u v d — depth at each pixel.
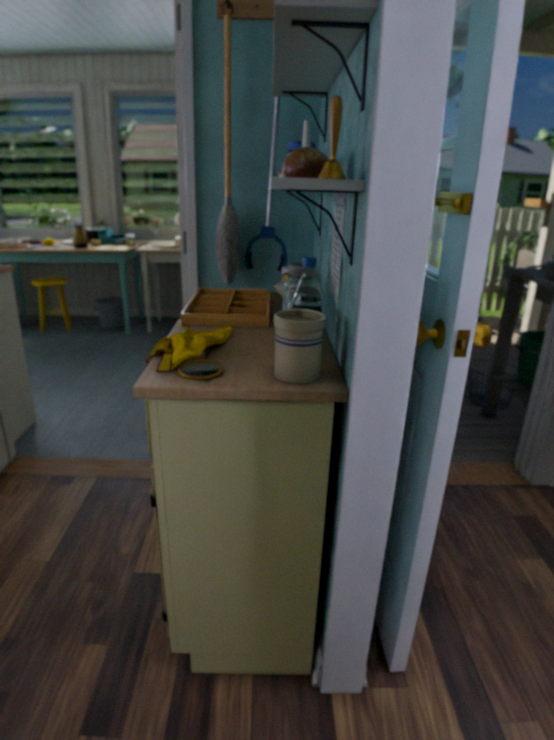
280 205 1.659
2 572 1.523
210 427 0.952
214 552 1.069
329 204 1.273
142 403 2.787
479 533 1.768
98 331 4.137
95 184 4.194
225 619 1.148
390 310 0.809
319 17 0.742
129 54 3.814
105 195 4.229
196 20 1.449
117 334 4.064
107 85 3.884
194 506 1.022
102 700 1.139
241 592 1.114
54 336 3.976
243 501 1.017
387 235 0.764
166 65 3.847
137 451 2.280
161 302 4.591
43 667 1.213
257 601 1.125
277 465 0.984
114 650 1.276
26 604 1.407
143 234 4.366
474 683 1.199
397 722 1.105
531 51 3.135
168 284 4.527
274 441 0.963
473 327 0.875
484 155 0.766
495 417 2.709
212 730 1.081
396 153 0.719
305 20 0.758
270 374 0.983
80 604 1.419
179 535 1.052
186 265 1.892
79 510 1.847
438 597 1.478
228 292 1.637
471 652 1.288
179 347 1.058
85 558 1.604
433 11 0.647
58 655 1.251
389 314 0.812
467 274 0.838
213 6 1.434
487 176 0.778
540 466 2.033
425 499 1.015
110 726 1.078
